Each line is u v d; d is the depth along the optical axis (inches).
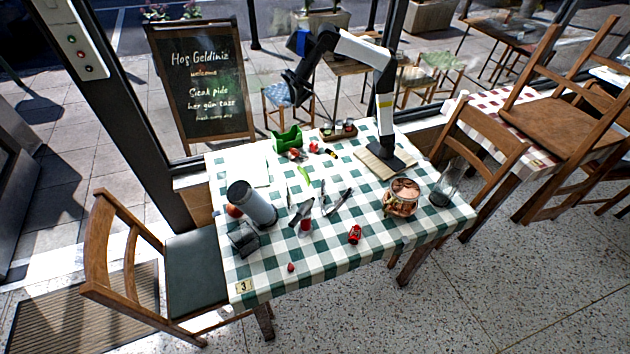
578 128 53.08
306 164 48.18
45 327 56.89
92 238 34.40
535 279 65.50
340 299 61.74
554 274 66.39
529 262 68.36
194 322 58.14
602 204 80.86
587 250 70.80
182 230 72.05
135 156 52.24
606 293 63.55
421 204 42.75
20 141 85.81
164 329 42.66
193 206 65.78
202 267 47.45
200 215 68.91
